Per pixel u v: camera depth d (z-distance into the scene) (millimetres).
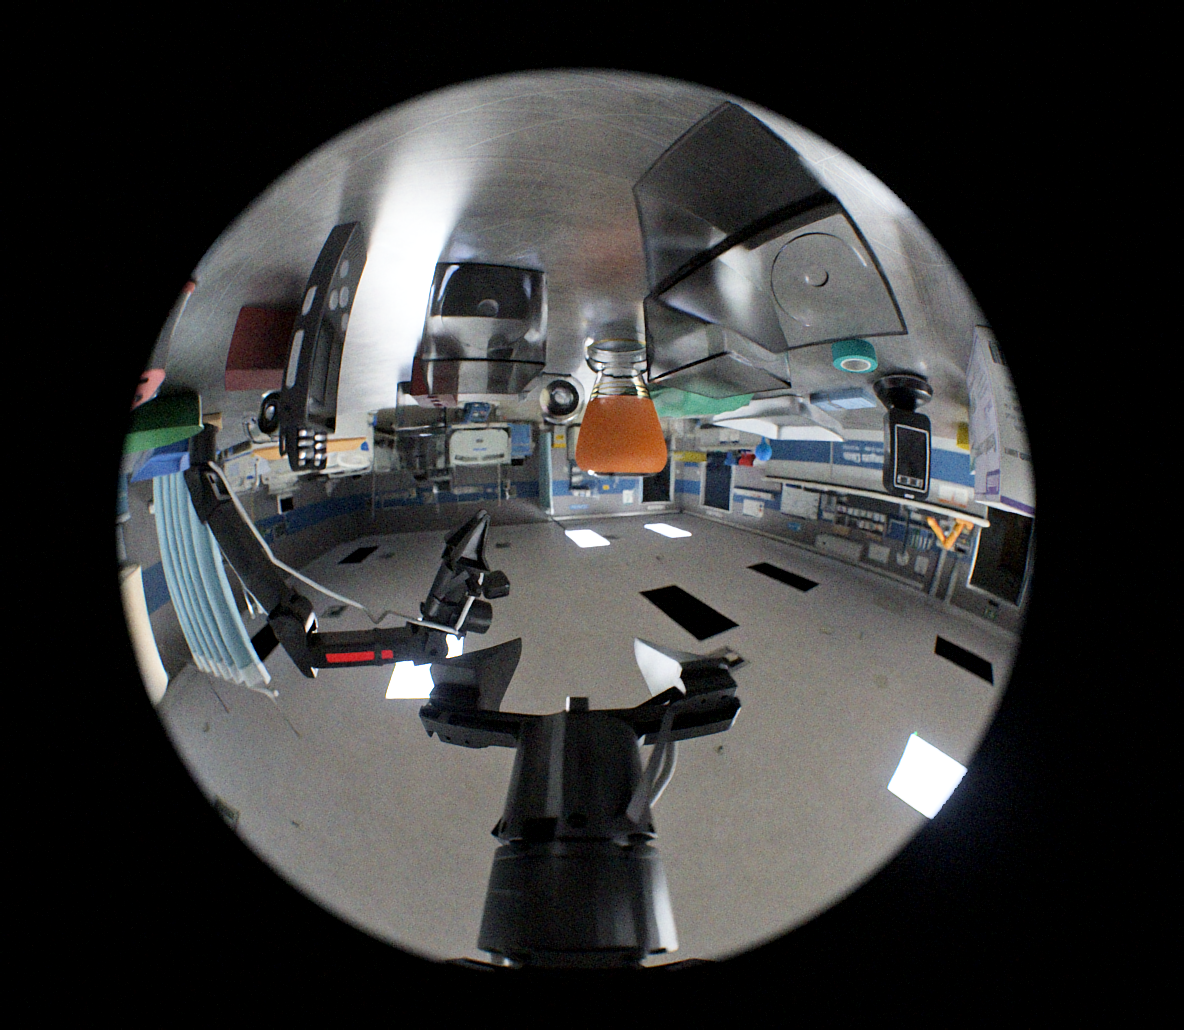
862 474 1501
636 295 163
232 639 592
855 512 3104
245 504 1940
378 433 4144
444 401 302
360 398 345
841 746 801
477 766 1117
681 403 295
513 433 5801
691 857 526
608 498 7583
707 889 313
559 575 4034
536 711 1606
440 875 388
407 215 57
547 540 5917
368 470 3632
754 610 2746
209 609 503
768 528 5365
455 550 376
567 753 78
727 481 8886
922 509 1054
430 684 1734
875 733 714
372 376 271
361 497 5535
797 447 2155
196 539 426
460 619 409
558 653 2269
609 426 236
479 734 108
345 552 4765
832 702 1189
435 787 911
